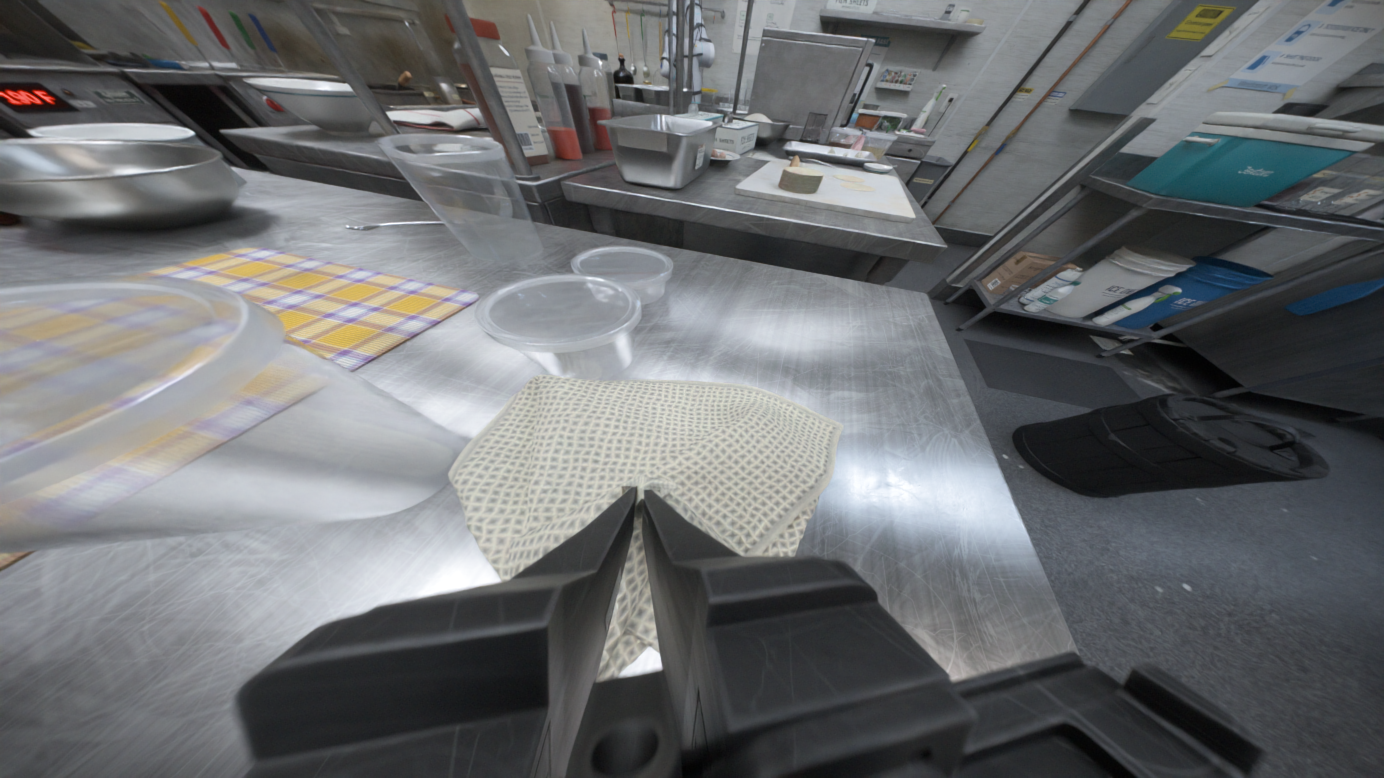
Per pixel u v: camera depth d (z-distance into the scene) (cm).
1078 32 176.9
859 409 25.4
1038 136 219.2
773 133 98.8
